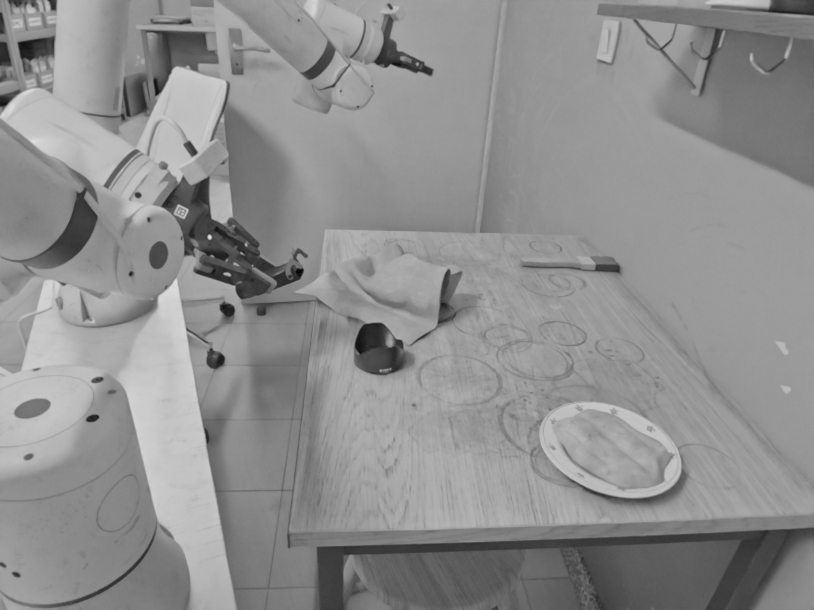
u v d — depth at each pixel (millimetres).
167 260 606
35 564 496
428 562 881
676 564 943
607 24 1202
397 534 580
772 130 733
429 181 2359
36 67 4015
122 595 564
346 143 2210
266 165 2185
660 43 1008
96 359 1060
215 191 3759
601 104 1254
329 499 605
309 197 2283
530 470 659
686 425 744
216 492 1550
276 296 2464
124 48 1167
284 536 1439
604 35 1200
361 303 979
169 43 5737
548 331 937
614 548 1170
